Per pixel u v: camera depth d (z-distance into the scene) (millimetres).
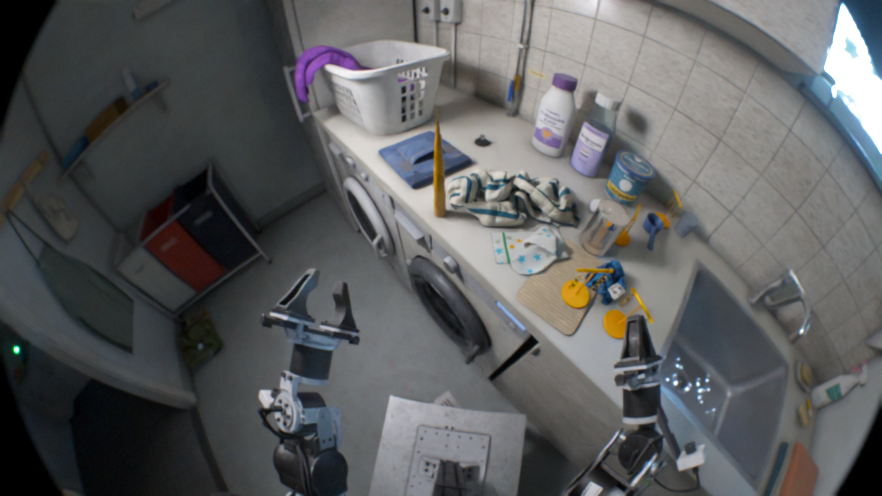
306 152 1696
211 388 1033
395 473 591
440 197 548
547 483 853
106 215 720
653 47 421
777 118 236
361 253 1652
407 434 670
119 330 588
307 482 201
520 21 666
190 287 1215
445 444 646
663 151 566
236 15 771
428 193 648
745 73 258
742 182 394
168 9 450
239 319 1329
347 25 824
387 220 1037
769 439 192
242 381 1098
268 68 1126
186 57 717
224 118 1119
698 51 331
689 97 421
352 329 356
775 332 351
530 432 1020
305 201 1951
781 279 315
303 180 1824
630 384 247
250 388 1082
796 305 302
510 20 689
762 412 277
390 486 564
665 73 439
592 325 437
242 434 913
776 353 317
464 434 665
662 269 506
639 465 203
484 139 790
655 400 231
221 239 1239
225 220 1202
